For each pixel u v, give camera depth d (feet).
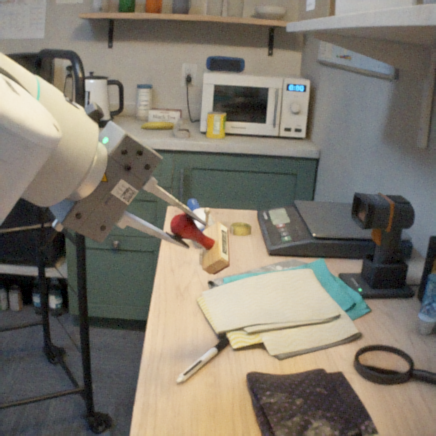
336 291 2.865
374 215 2.809
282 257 3.466
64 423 5.810
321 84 7.001
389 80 4.418
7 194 1.041
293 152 6.902
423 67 3.458
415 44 3.228
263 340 2.398
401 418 1.916
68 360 7.095
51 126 1.059
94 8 7.714
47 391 6.365
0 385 6.337
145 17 7.506
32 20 8.130
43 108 1.138
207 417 1.919
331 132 6.418
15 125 0.952
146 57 8.397
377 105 4.739
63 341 7.549
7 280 9.262
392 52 3.428
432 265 2.816
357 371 2.223
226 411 1.960
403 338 2.521
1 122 0.936
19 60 7.114
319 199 6.911
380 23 1.808
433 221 3.483
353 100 5.512
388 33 2.261
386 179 4.465
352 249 3.459
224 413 1.947
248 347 2.416
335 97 6.262
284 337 2.429
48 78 7.803
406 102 4.031
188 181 7.071
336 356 2.363
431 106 3.520
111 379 6.775
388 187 4.409
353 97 5.513
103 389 6.547
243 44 8.358
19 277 9.426
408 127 3.990
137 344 7.660
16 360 6.935
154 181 1.784
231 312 2.589
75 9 8.116
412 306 2.858
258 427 1.874
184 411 1.946
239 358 2.324
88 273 7.488
